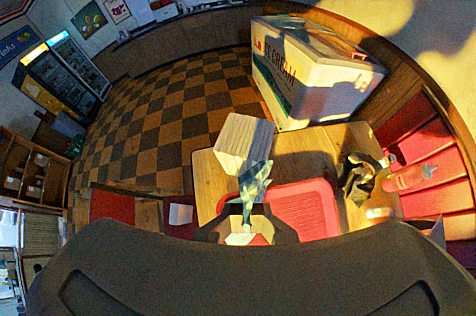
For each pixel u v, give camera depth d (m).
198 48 1.925
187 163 1.214
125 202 0.412
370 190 0.252
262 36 0.766
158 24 1.323
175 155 1.264
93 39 1.161
